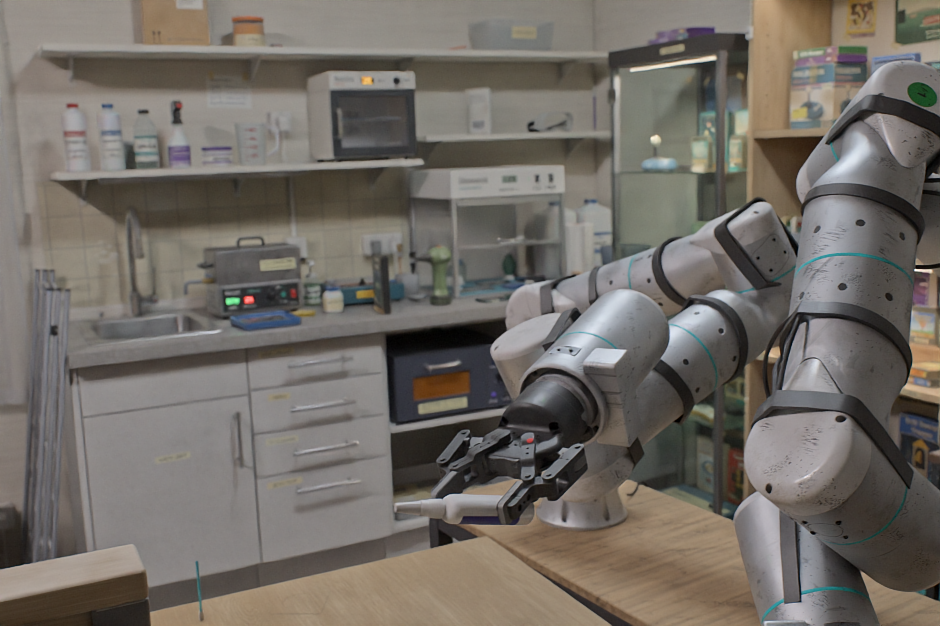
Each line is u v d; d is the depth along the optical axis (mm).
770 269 1303
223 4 3260
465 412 3283
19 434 3154
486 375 3264
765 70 2714
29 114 3045
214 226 3334
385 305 3056
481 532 1690
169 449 2796
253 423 2896
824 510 780
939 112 945
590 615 1312
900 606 1366
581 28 3878
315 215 3487
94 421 2695
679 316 1257
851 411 779
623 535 1647
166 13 3099
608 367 957
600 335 1026
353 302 3255
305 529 3013
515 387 1123
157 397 2762
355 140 3476
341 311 3138
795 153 2802
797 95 2710
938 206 1001
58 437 2638
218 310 3056
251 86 3336
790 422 808
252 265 3077
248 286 3080
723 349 1220
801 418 802
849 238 886
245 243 3389
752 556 914
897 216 897
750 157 2738
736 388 3238
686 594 1425
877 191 900
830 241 895
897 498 798
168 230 3269
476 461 919
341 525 3065
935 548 837
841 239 889
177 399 2787
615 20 3768
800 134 2570
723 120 2732
